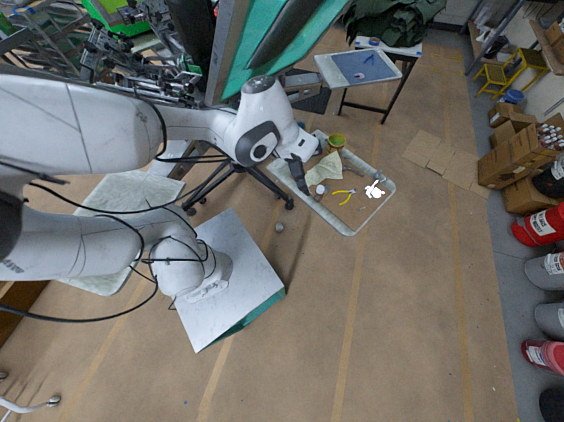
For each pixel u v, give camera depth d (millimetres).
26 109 194
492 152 2019
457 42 3351
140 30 1512
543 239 1658
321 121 2463
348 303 1557
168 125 367
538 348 1340
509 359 1409
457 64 3057
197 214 1882
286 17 526
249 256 837
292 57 865
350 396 1310
